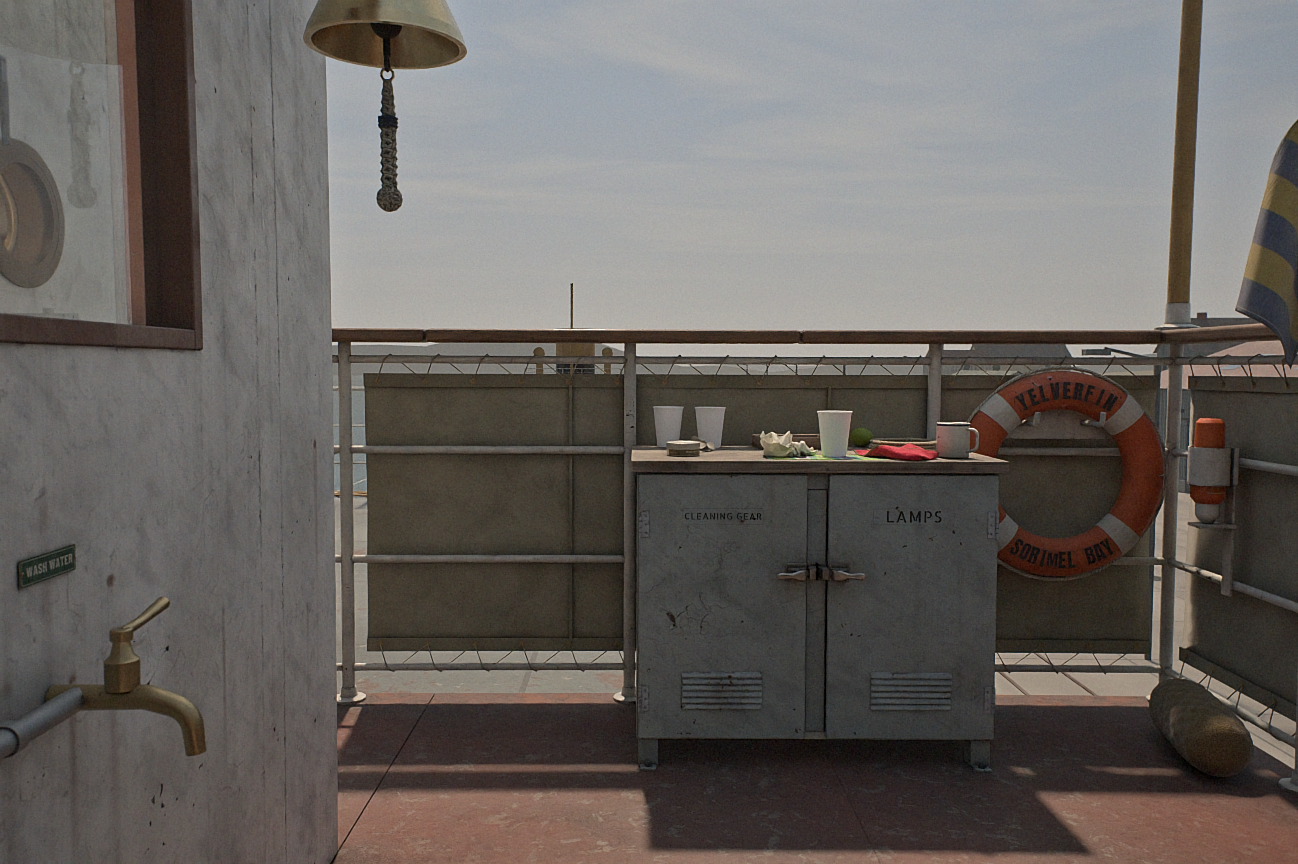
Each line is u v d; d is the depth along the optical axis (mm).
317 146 2003
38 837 1084
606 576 3152
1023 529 3038
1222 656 2903
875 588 2579
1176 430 3091
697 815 2339
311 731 1977
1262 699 2710
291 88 1855
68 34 3358
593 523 3143
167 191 1423
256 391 1681
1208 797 2470
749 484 2561
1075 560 3008
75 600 1147
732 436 3134
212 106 1511
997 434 2985
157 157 1420
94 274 3503
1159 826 2311
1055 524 3157
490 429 3124
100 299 3541
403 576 3153
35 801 1077
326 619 2066
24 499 1052
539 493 3134
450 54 1750
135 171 1421
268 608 1741
